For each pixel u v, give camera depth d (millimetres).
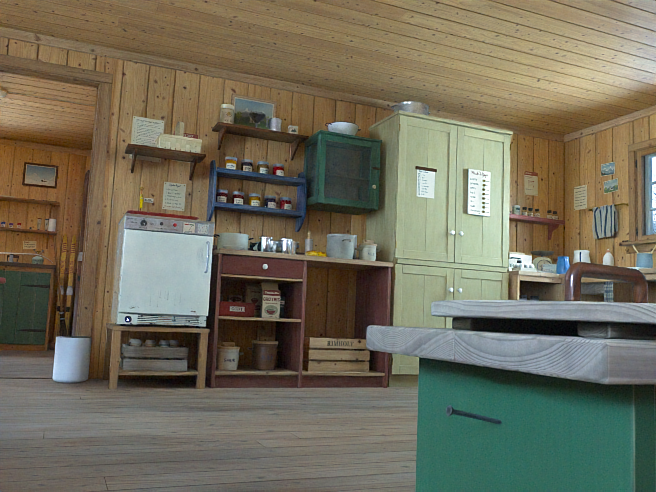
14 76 4920
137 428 2473
